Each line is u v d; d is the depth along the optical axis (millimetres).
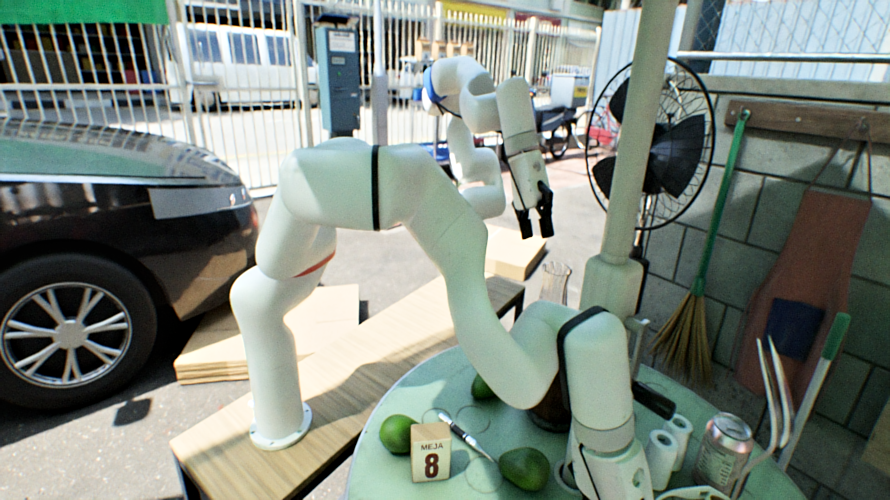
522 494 673
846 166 1200
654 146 1191
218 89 4193
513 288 1451
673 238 1628
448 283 522
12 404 1858
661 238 1666
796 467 1442
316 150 506
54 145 1947
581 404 486
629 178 514
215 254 2095
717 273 1526
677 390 910
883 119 1113
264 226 667
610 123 7567
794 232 1284
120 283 1806
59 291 1732
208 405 1900
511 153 919
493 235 3620
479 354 483
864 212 1152
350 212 490
